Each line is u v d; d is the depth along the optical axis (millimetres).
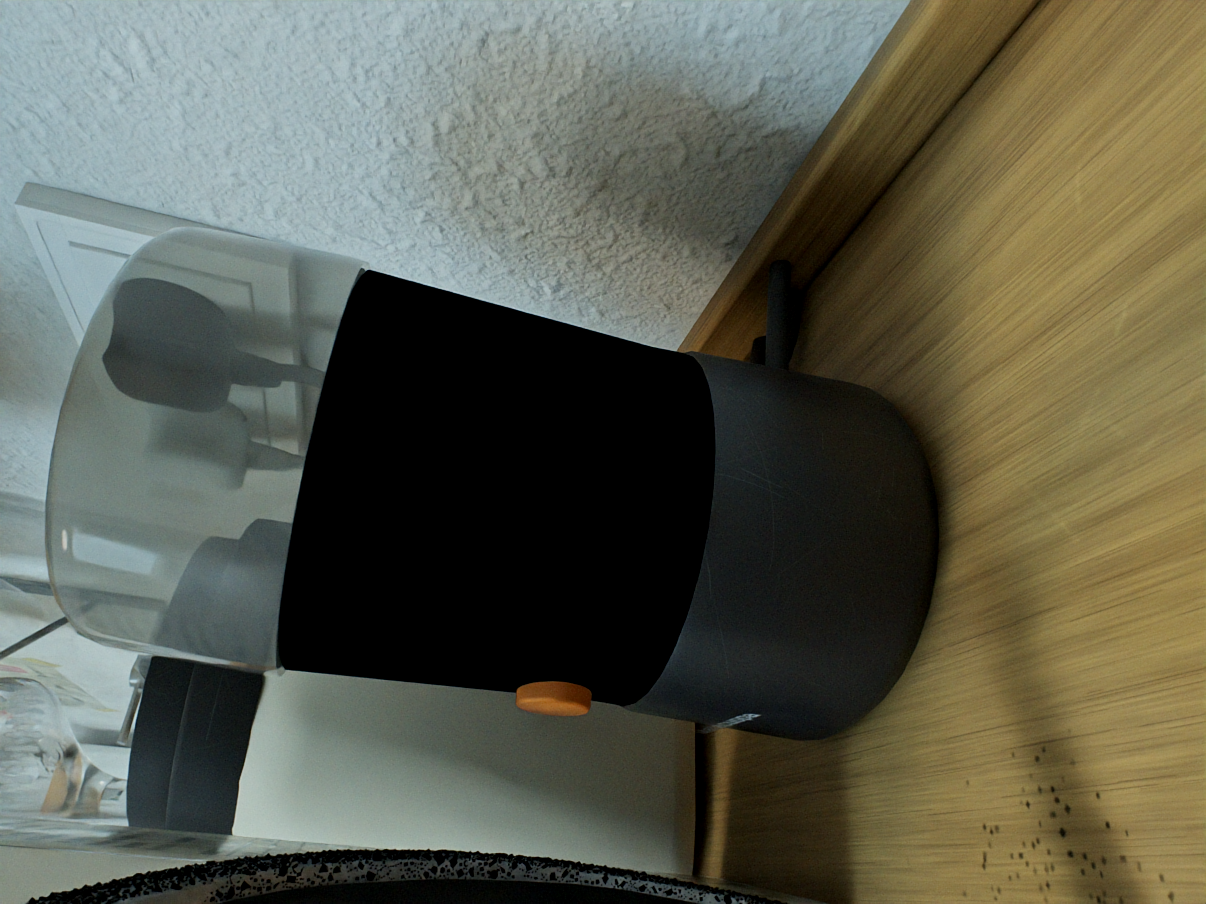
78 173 249
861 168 211
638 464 154
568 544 149
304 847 185
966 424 168
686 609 156
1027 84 170
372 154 235
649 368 169
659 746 251
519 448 147
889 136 201
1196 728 110
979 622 153
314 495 137
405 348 148
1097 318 140
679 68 204
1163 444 123
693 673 163
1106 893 118
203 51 209
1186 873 107
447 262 273
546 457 148
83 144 239
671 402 163
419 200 250
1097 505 132
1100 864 119
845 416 174
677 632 158
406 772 236
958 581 161
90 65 215
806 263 243
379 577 143
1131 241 136
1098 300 141
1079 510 136
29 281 298
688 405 164
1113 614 126
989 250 172
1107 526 130
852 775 182
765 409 168
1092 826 122
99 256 265
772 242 236
